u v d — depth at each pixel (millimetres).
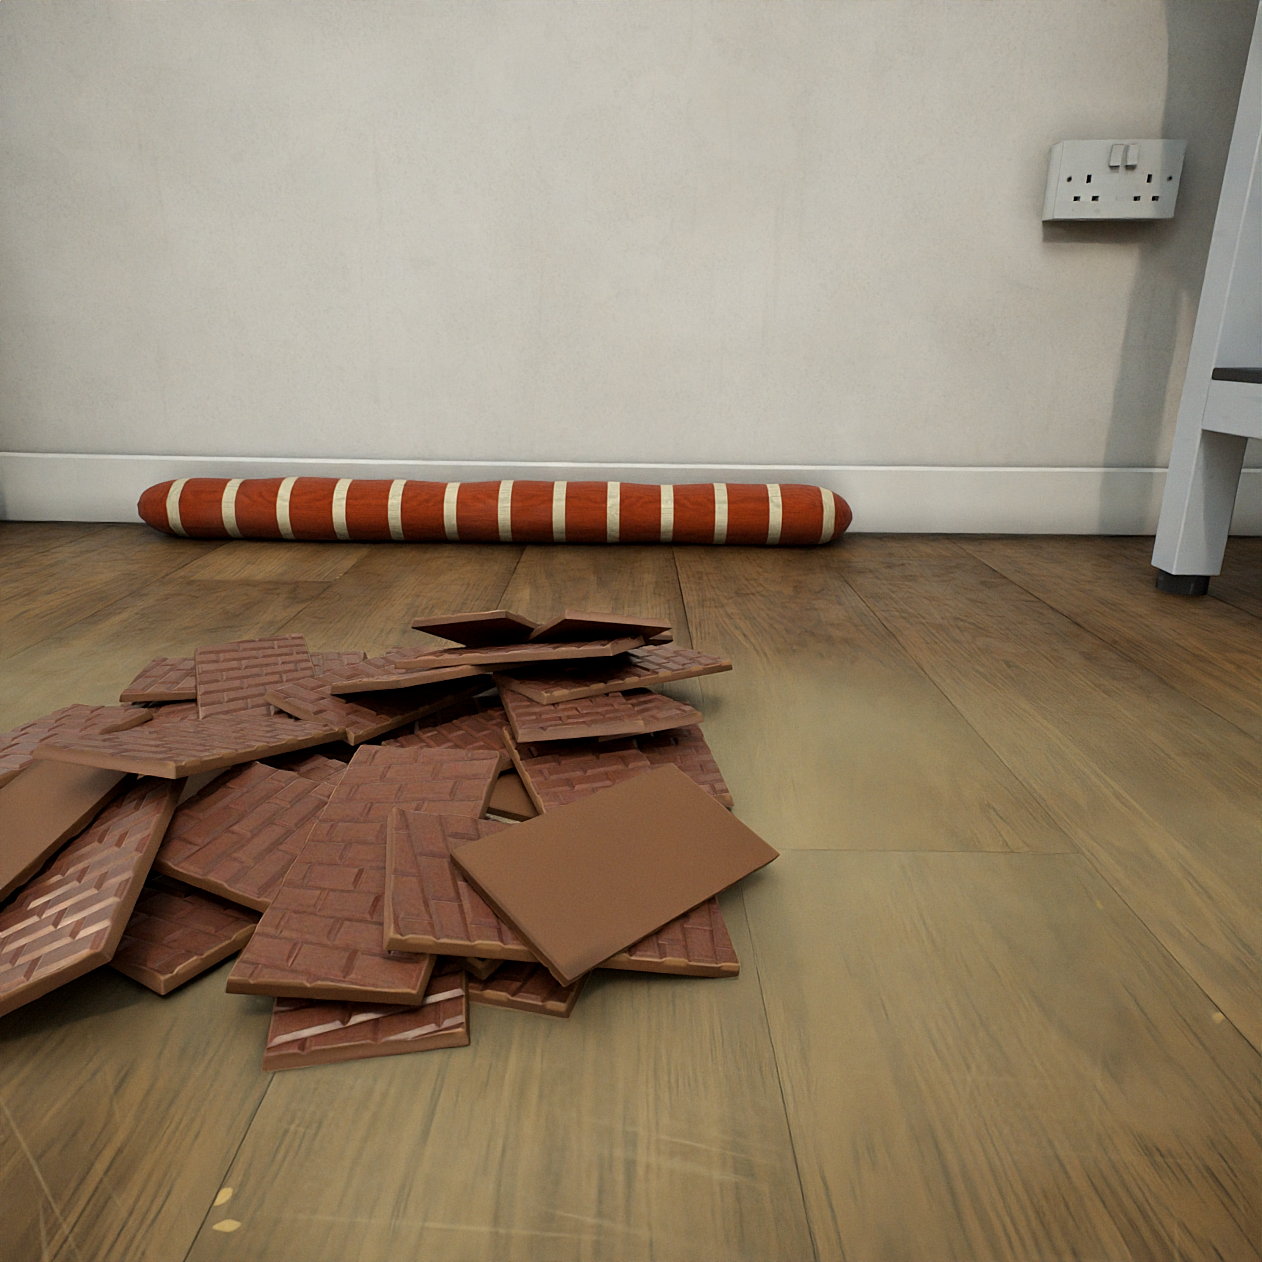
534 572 1141
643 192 1259
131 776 507
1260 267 980
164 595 1023
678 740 644
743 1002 417
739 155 1248
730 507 1262
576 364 1321
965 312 1304
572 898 420
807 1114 359
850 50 1215
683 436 1349
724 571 1158
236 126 1237
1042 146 1247
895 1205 324
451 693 697
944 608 1015
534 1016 407
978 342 1315
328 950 395
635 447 1354
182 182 1255
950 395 1335
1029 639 917
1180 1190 333
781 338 1312
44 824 477
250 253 1280
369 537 1274
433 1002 399
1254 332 998
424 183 1256
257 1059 383
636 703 647
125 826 464
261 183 1256
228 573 1116
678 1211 320
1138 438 1354
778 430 1348
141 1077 375
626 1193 326
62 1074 376
